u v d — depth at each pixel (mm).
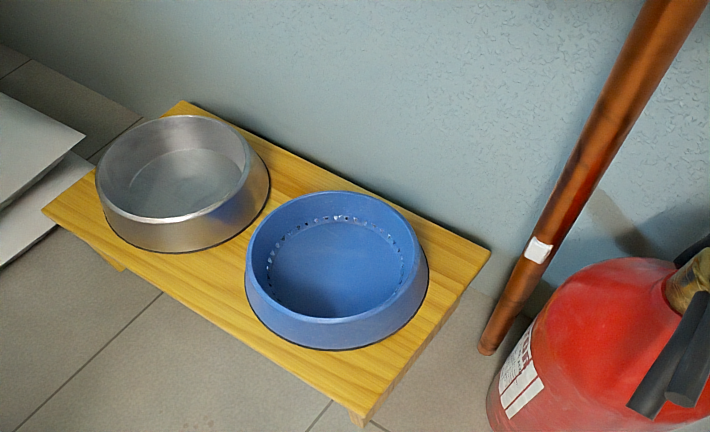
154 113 1044
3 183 823
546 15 428
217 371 821
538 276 569
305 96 708
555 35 437
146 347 844
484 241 745
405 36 528
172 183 762
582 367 446
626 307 429
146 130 752
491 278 818
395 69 573
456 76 532
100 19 858
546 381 506
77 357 839
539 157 557
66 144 872
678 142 452
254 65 717
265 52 679
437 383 801
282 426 777
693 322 347
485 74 510
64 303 887
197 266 703
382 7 515
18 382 822
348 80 631
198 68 807
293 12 591
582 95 468
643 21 297
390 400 791
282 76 701
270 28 636
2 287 905
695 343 305
